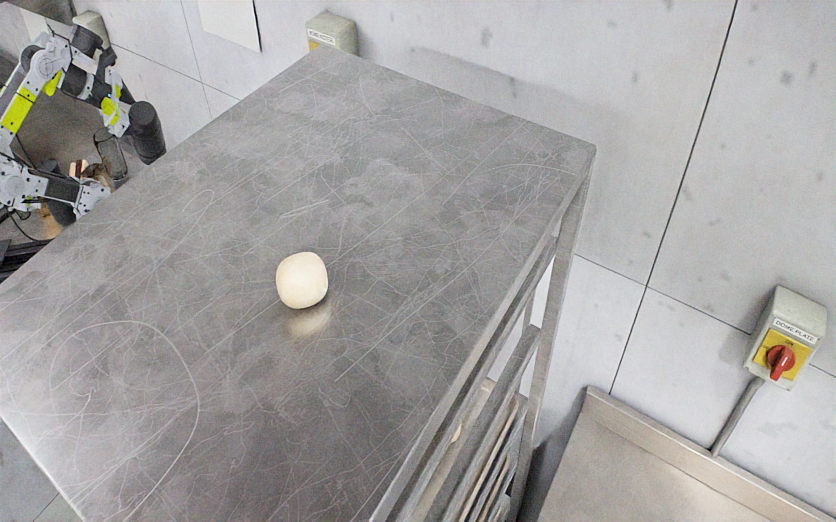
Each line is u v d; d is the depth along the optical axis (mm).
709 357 1033
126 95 1369
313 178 662
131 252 583
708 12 730
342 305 535
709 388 1072
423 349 500
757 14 694
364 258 575
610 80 861
